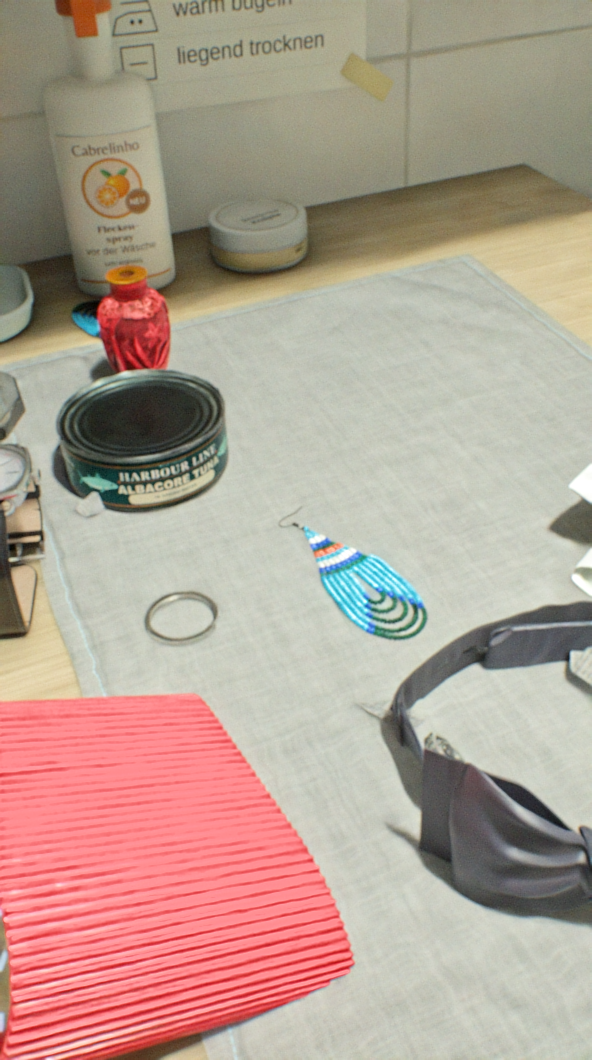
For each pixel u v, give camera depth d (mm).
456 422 553
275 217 719
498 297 669
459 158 850
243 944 282
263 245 704
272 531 485
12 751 300
